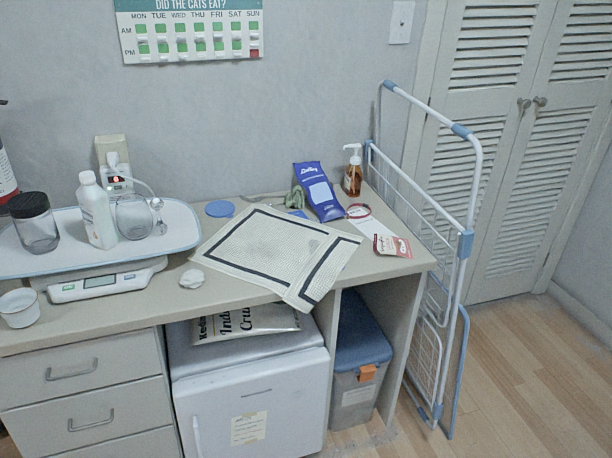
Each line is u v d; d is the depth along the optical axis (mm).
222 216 1344
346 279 1135
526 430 1676
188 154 1336
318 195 1374
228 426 1303
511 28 1466
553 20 1481
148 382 1128
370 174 1526
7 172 1125
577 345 2027
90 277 1065
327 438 1627
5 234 1141
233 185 1438
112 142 1200
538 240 2112
